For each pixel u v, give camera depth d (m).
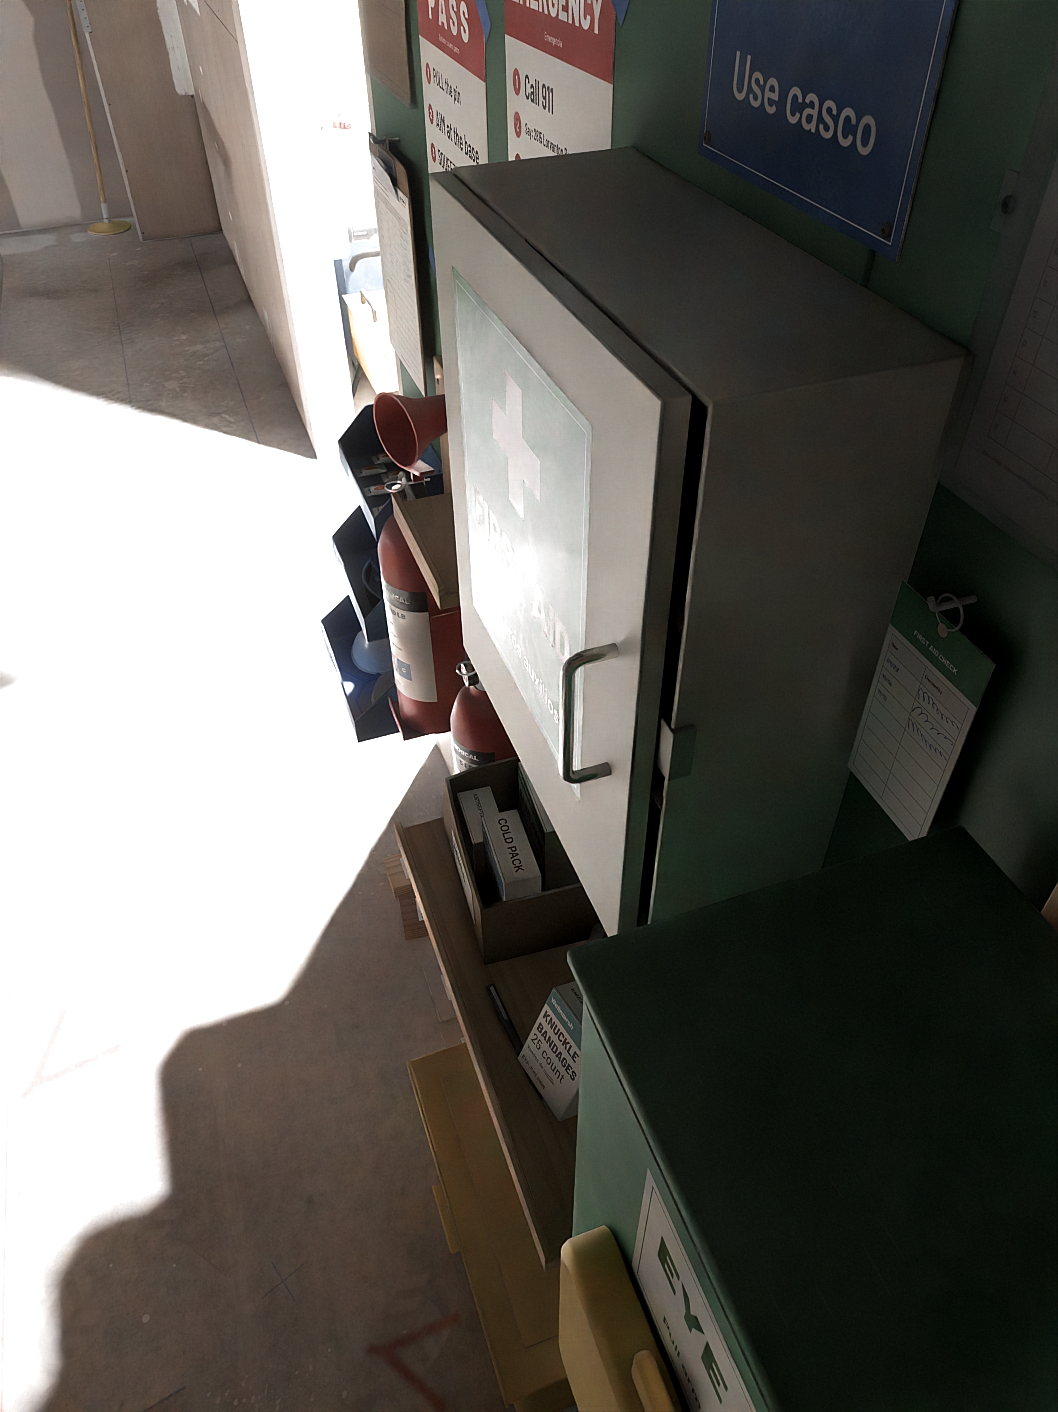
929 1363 0.355
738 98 0.602
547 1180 0.911
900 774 0.592
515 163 0.721
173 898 2.170
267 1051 1.905
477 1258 1.402
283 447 3.635
